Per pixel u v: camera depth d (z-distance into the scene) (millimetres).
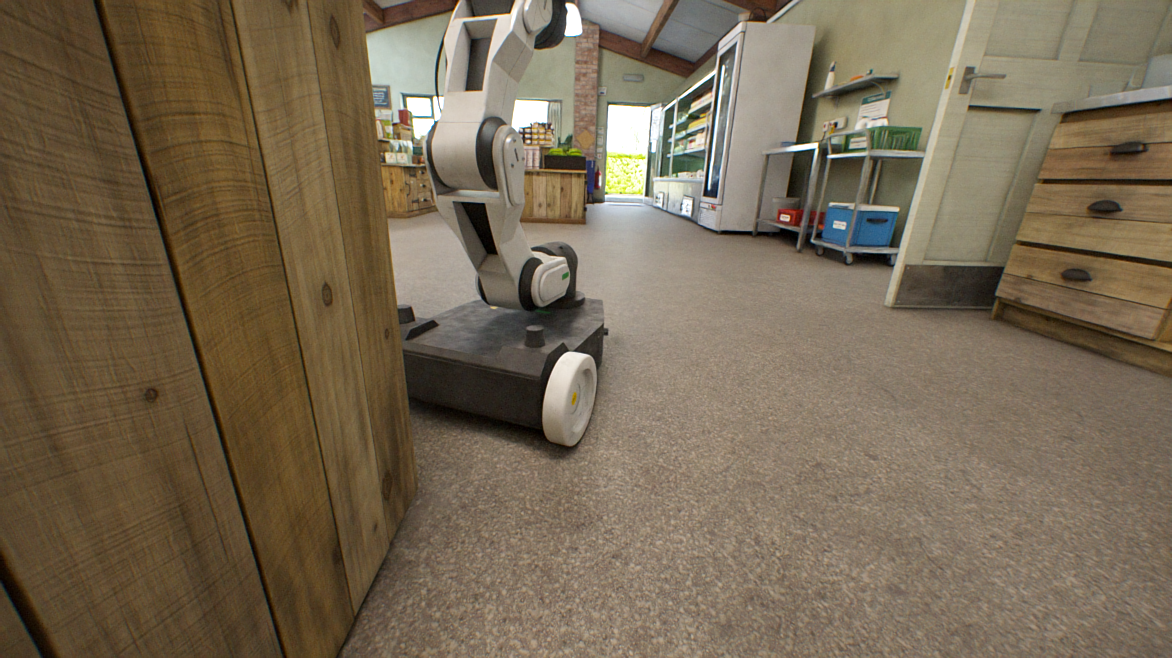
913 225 1989
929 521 770
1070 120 1698
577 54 8667
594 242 3927
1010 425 1098
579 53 8662
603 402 1136
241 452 352
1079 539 742
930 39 3092
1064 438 1048
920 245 2024
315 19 442
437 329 1059
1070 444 1024
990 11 1718
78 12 230
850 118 3969
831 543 714
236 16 338
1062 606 620
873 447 983
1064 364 1506
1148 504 833
